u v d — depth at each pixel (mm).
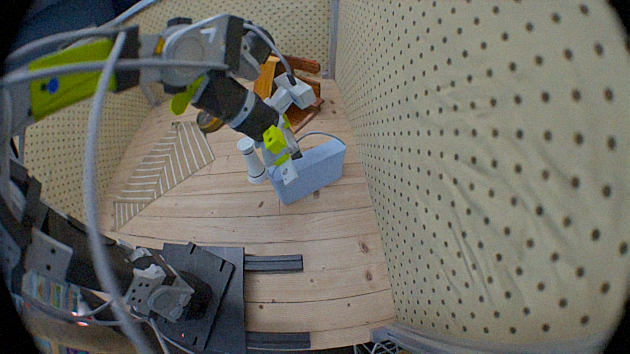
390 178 339
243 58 195
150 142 588
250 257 347
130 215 398
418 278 234
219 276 304
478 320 104
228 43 150
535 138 71
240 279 314
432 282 197
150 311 139
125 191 442
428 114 203
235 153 547
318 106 586
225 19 134
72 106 233
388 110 318
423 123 217
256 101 234
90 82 51
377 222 422
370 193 465
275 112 273
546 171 63
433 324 175
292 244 396
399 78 259
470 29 103
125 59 69
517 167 90
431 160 209
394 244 327
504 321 73
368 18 322
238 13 531
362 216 437
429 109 199
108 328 506
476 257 129
